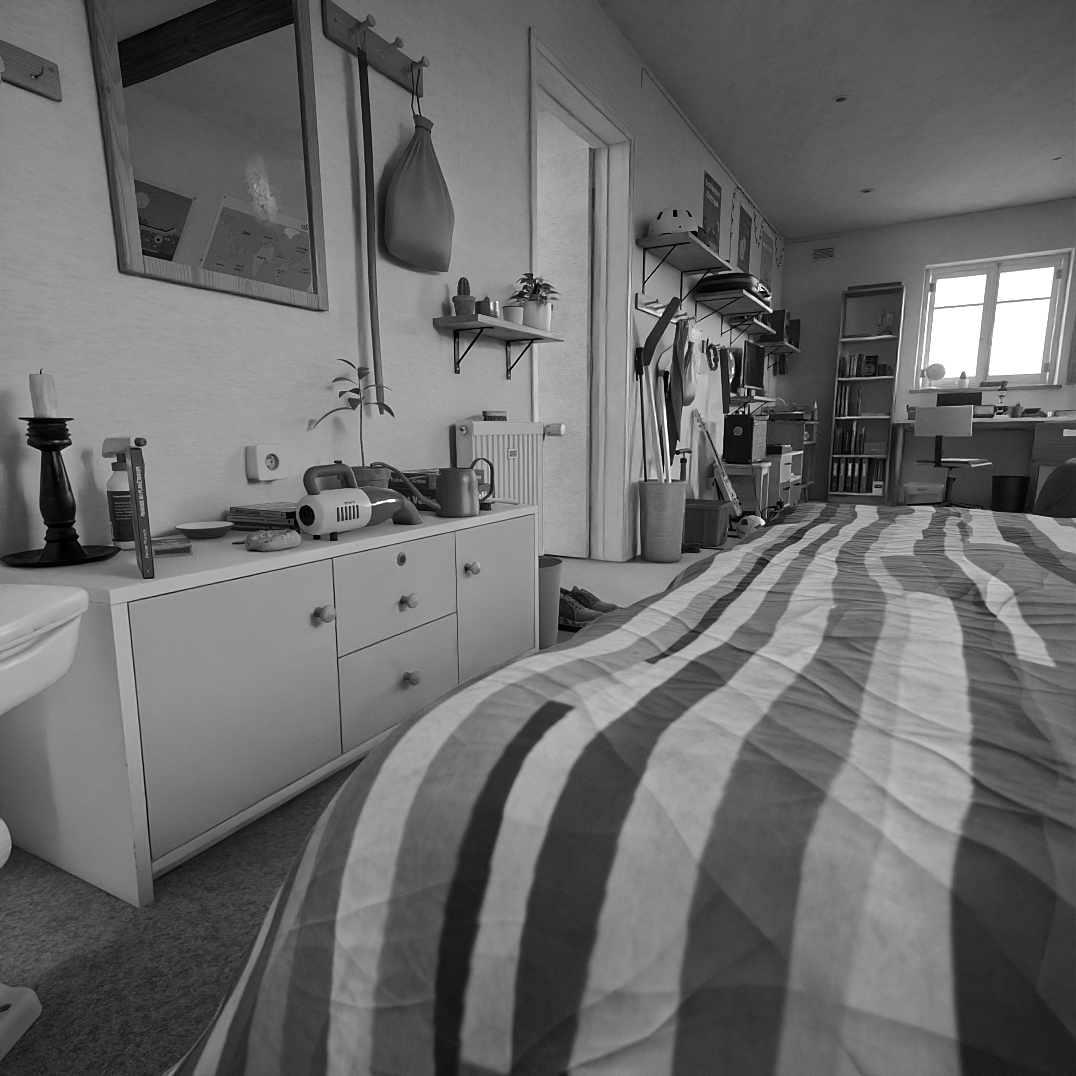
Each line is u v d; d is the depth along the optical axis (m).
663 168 3.725
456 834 0.327
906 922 0.261
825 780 0.323
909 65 3.483
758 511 4.674
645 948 0.280
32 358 1.212
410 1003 0.310
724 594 0.726
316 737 1.312
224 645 1.123
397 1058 0.307
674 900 0.286
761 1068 0.250
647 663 0.486
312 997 0.340
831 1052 0.245
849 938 0.262
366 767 0.396
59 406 1.253
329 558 1.311
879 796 0.318
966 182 5.147
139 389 1.371
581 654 0.494
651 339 3.596
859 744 0.367
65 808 1.102
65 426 1.158
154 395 1.398
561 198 3.475
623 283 3.427
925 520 1.253
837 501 6.435
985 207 5.744
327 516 1.324
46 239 1.220
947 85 3.695
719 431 5.125
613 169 3.372
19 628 0.708
